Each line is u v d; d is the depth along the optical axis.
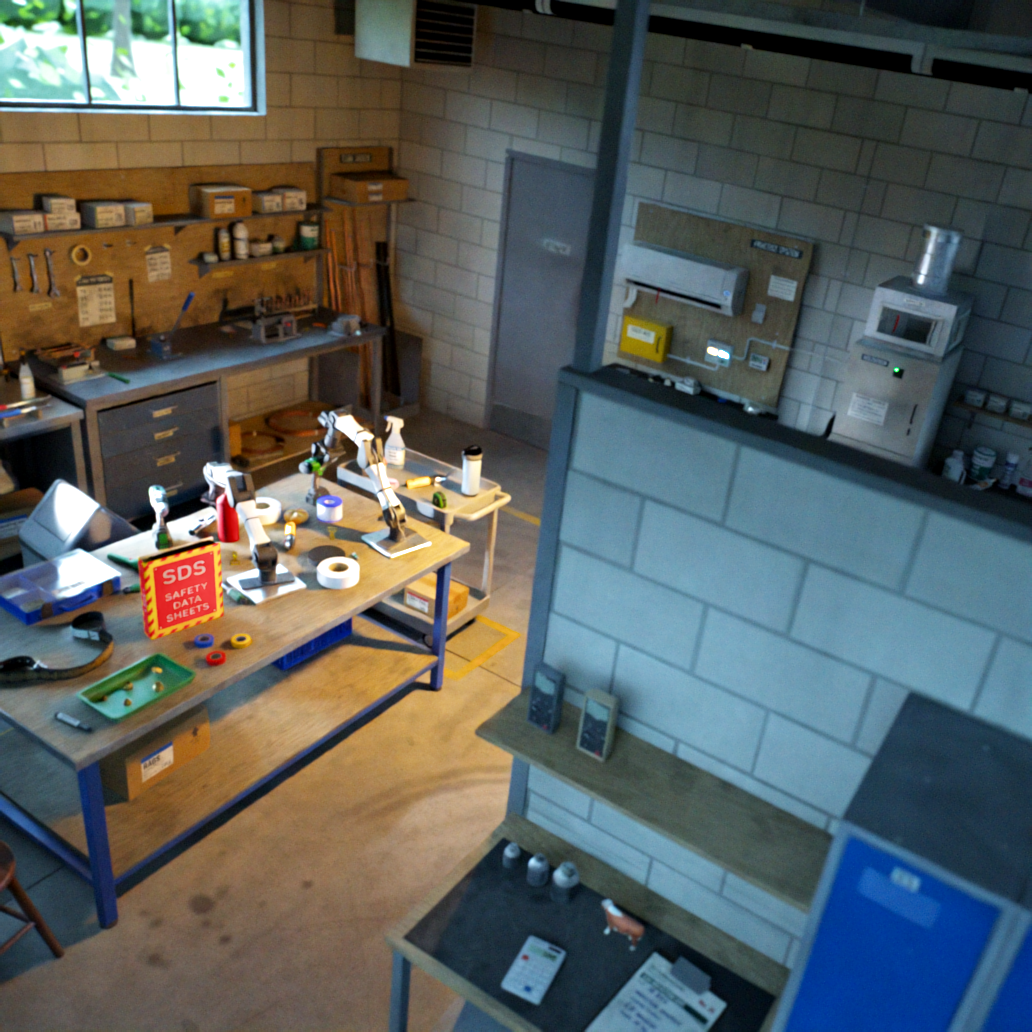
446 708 4.425
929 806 1.659
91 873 3.088
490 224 6.786
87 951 3.097
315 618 3.562
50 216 4.836
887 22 2.531
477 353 7.219
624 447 2.132
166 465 5.330
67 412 4.702
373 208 6.910
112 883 3.125
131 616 3.411
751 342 6.014
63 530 3.956
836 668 2.041
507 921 2.376
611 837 2.554
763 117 5.591
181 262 5.715
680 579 2.169
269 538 4.021
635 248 5.995
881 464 1.908
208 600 3.419
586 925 2.400
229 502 3.744
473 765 4.117
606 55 5.950
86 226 5.026
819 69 5.351
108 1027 2.889
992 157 5.057
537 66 6.210
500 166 6.591
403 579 3.890
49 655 3.162
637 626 2.277
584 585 2.319
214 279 5.956
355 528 4.201
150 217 5.286
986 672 1.875
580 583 2.323
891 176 5.340
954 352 5.228
